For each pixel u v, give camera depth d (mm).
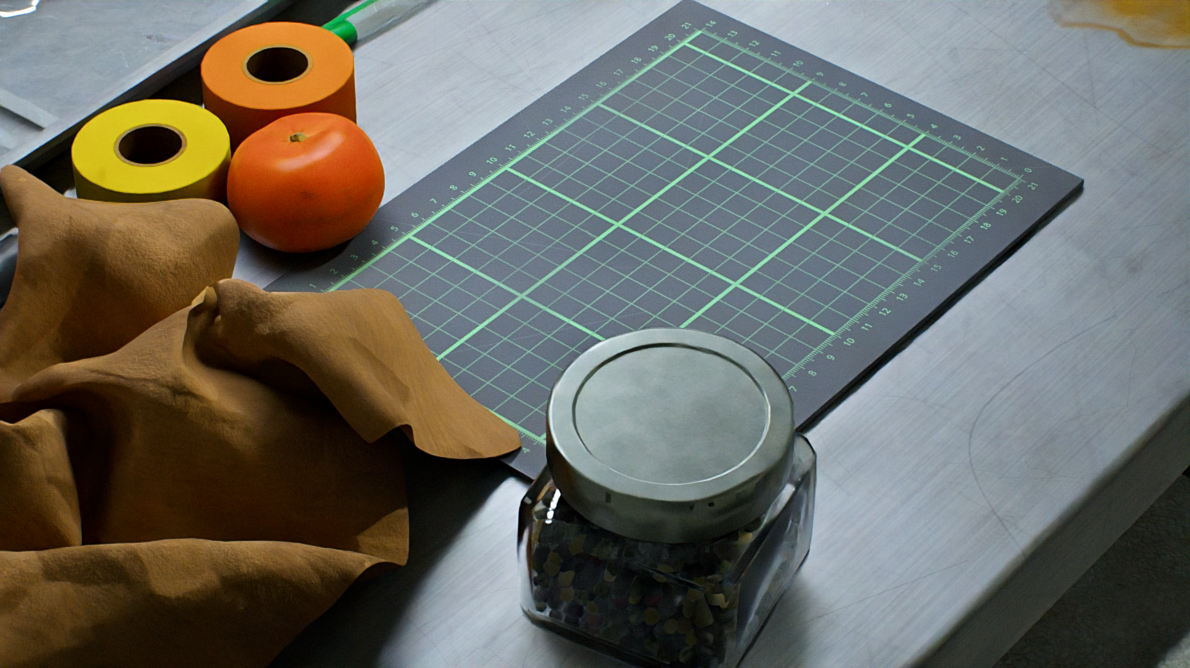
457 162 1036
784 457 817
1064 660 1492
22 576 803
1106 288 991
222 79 1035
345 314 873
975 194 1025
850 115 1059
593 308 976
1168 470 963
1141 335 972
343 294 882
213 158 1000
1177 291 990
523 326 969
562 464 816
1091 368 960
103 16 1108
